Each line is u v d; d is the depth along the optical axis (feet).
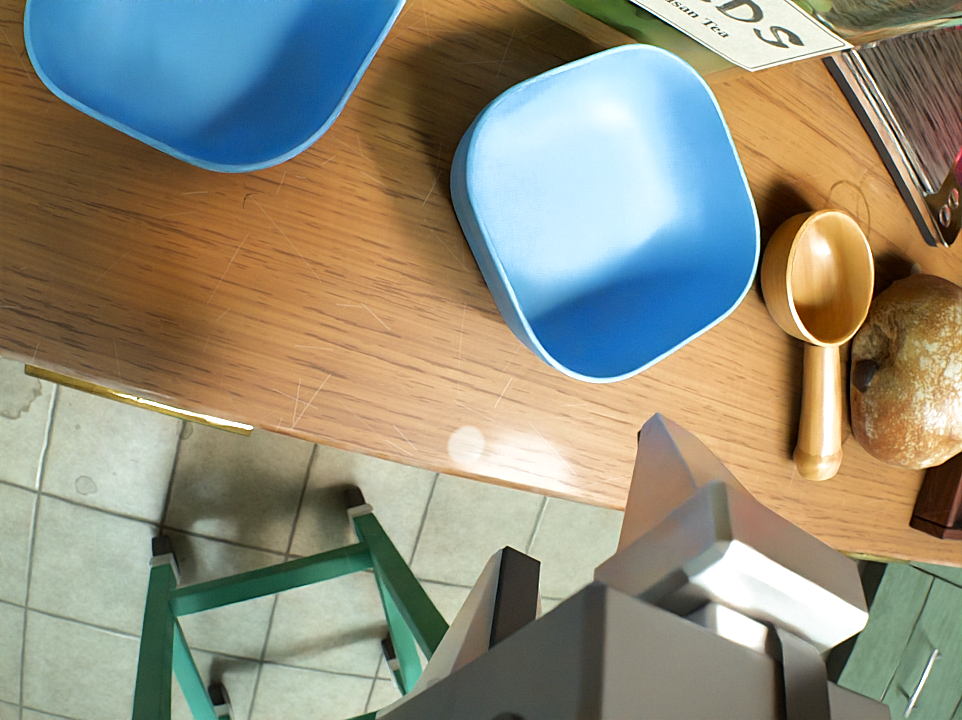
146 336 0.699
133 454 3.104
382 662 3.740
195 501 3.247
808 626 0.265
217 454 3.258
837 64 0.951
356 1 0.686
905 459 1.020
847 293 0.990
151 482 3.154
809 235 0.983
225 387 0.739
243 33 0.668
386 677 3.763
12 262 0.630
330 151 0.741
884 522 1.194
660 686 0.205
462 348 0.832
